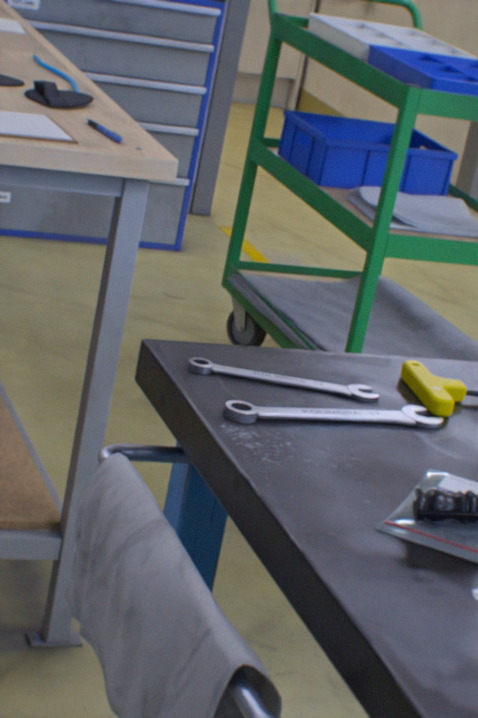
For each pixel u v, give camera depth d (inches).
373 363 64.50
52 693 104.68
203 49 197.51
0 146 95.24
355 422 57.91
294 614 121.02
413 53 153.58
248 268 175.89
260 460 52.98
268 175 258.00
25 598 115.64
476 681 41.87
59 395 153.25
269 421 56.41
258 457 53.18
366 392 61.00
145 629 50.87
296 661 114.49
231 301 191.37
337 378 62.00
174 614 49.52
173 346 61.90
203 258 206.30
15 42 127.23
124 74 196.53
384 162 159.91
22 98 107.70
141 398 156.52
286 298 165.78
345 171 158.94
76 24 192.50
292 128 165.39
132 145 100.65
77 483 106.21
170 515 63.17
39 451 140.21
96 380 103.96
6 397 128.89
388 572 46.93
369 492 52.19
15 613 113.39
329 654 44.96
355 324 143.99
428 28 267.89
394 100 139.66
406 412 59.16
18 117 101.10
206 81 200.10
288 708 108.39
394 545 48.75
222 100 221.35
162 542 52.17
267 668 112.82
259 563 127.91
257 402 57.94
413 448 56.59
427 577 47.11
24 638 110.45
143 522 53.68
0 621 111.97
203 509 62.38
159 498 135.80
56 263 192.44
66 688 105.55
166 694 49.01
